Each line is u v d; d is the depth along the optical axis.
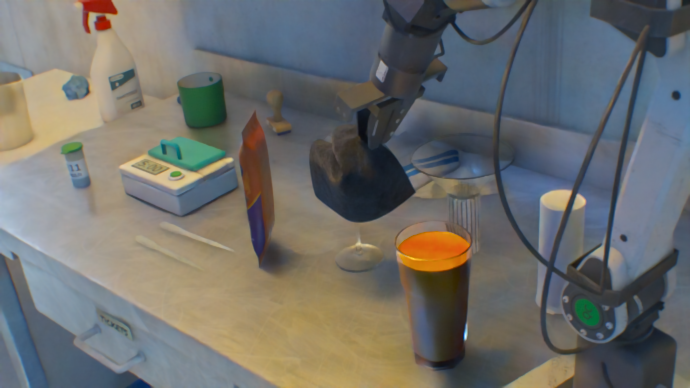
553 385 0.808
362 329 0.931
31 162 1.452
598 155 1.155
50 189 1.344
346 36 1.410
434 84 1.322
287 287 1.022
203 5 1.644
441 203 1.180
